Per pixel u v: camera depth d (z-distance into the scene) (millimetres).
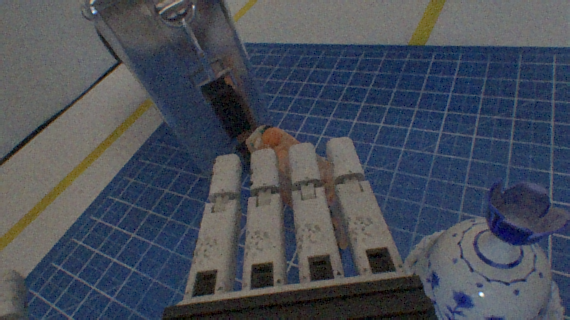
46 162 417
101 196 345
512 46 330
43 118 483
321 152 304
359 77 358
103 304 262
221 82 247
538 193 130
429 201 245
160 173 344
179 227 291
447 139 276
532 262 150
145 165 358
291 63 410
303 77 385
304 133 325
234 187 155
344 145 163
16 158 441
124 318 250
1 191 402
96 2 183
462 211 234
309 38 442
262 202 145
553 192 226
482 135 270
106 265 286
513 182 238
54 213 351
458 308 166
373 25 421
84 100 497
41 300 280
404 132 293
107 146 404
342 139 167
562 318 178
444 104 302
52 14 460
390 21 416
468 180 248
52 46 466
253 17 527
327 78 372
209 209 144
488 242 151
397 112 311
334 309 84
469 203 236
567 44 312
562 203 220
